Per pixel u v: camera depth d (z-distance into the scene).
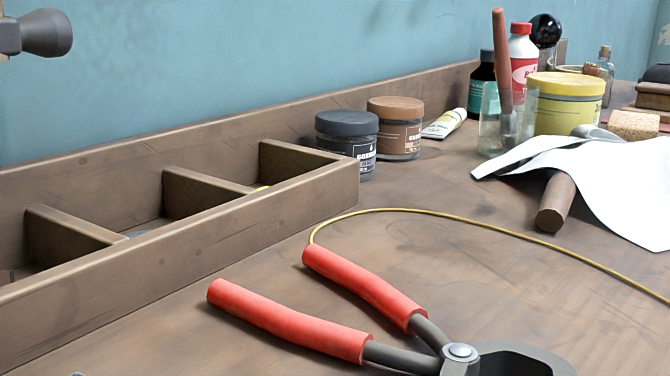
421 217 0.602
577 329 0.423
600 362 0.389
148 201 0.566
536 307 0.449
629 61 2.050
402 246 0.539
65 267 0.385
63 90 0.499
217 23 0.612
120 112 0.545
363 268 0.455
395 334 0.411
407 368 0.360
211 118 0.622
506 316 0.436
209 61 0.614
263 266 0.496
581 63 1.621
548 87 0.817
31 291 0.362
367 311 0.437
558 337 0.413
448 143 0.854
